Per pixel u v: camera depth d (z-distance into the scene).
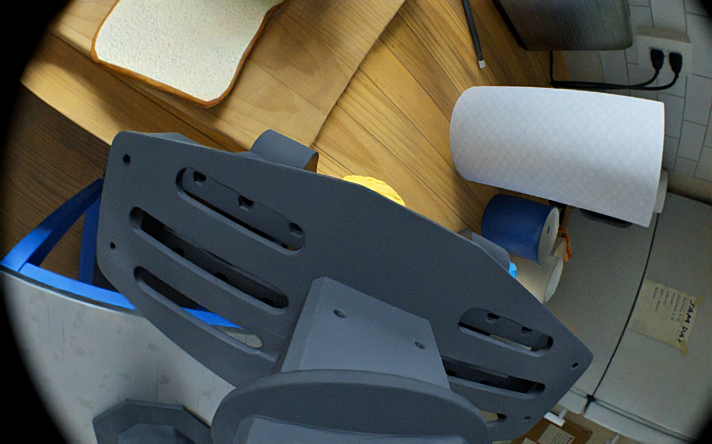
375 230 0.058
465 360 0.068
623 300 0.637
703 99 0.328
